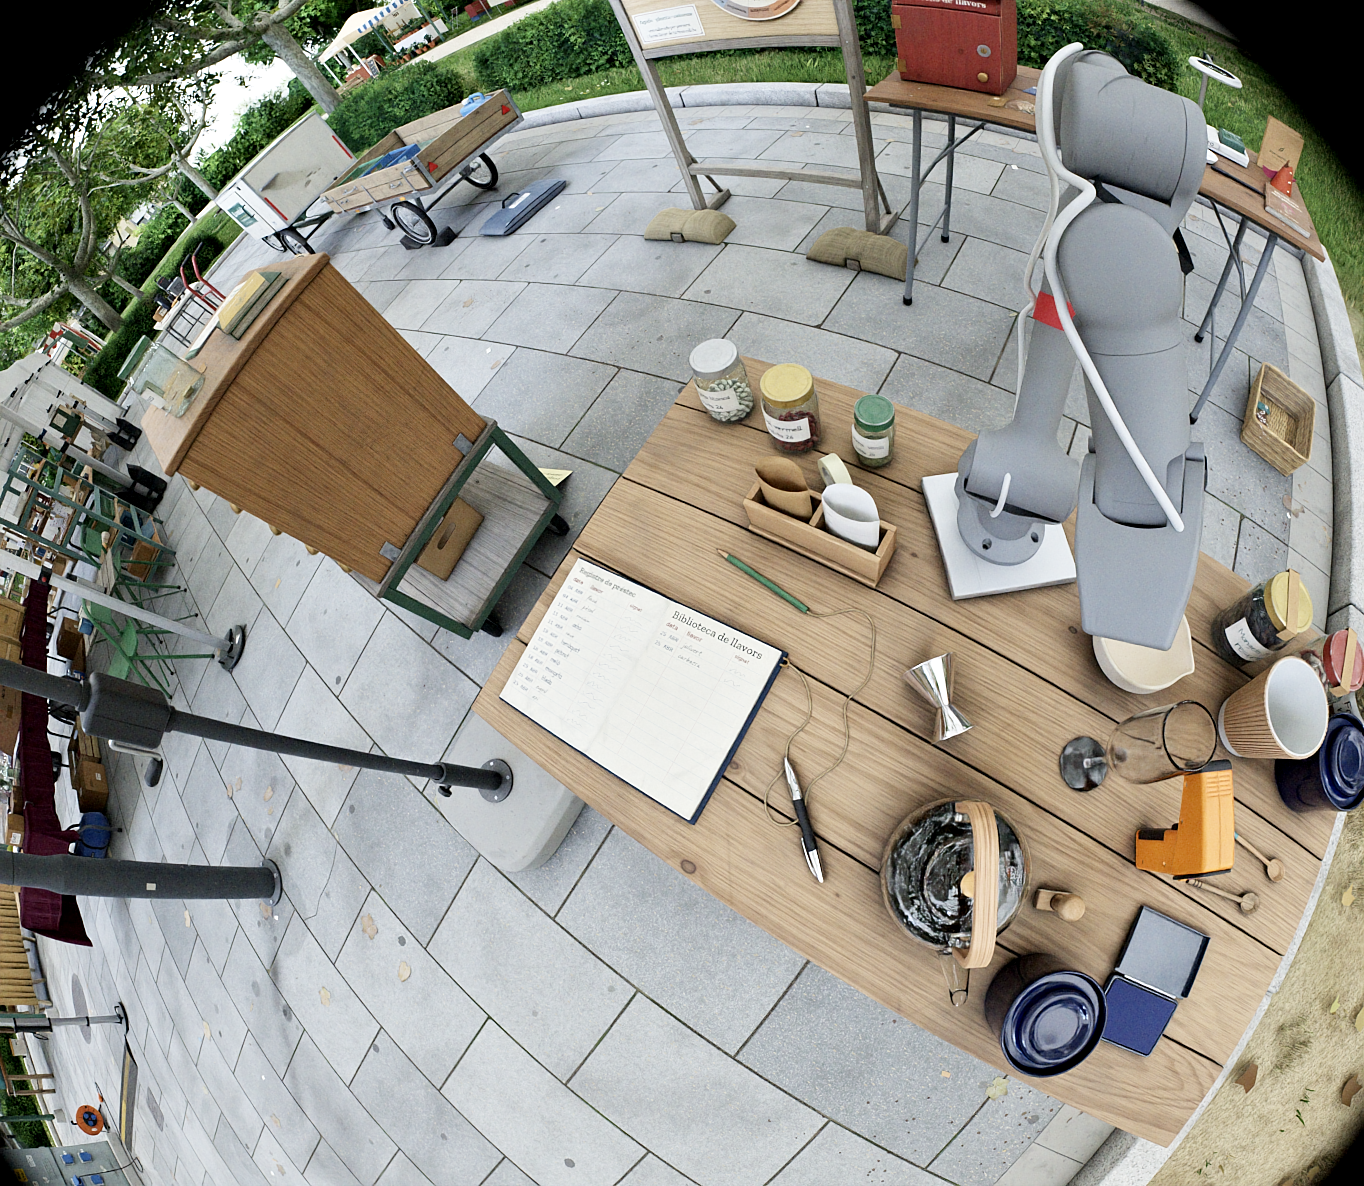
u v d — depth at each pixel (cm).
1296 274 101.5
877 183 147.0
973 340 144.8
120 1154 174.8
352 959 154.7
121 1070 196.4
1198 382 115.2
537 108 306.7
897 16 67.7
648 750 62.4
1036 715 50.7
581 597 70.8
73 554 220.0
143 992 197.8
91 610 165.2
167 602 274.5
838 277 168.0
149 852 218.1
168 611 270.1
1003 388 137.6
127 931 215.0
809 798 56.4
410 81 359.4
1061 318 21.1
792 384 58.5
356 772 173.6
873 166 135.6
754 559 65.7
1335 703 33.4
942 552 57.6
